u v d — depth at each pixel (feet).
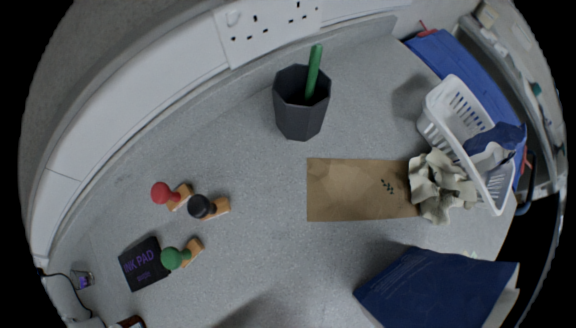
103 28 0.285
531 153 1.132
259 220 0.889
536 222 0.991
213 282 0.794
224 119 1.041
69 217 0.652
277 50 0.961
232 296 0.777
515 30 1.149
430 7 1.281
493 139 0.681
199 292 0.774
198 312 0.739
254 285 0.798
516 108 2.444
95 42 0.297
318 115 0.793
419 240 0.857
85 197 0.693
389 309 0.500
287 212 0.902
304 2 0.574
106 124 0.474
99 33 0.286
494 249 0.804
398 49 1.268
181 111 0.836
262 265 0.828
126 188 0.909
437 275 0.487
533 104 1.377
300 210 0.905
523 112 2.246
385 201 0.913
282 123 0.886
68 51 0.212
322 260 0.837
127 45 0.349
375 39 1.288
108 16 0.266
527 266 0.722
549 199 0.853
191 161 0.968
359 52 1.224
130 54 0.370
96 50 0.323
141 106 0.552
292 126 0.851
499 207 0.672
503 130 0.640
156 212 0.883
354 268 0.825
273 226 0.882
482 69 1.407
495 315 0.222
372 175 0.952
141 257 0.758
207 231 0.867
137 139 0.799
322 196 0.920
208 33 0.507
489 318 0.238
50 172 0.320
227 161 0.970
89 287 0.677
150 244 0.783
